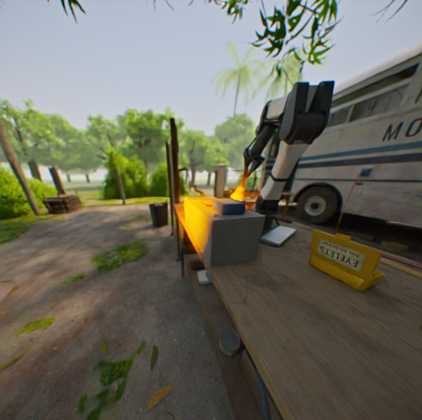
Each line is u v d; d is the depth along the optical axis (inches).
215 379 28.71
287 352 7.34
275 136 162.05
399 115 73.97
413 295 10.91
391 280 12.49
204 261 15.56
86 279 56.68
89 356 32.36
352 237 96.71
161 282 55.12
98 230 108.50
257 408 19.36
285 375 6.49
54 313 42.54
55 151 396.32
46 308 44.15
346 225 120.93
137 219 136.94
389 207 79.69
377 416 5.38
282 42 83.48
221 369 23.28
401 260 15.25
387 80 103.00
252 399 20.15
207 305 34.89
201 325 39.17
